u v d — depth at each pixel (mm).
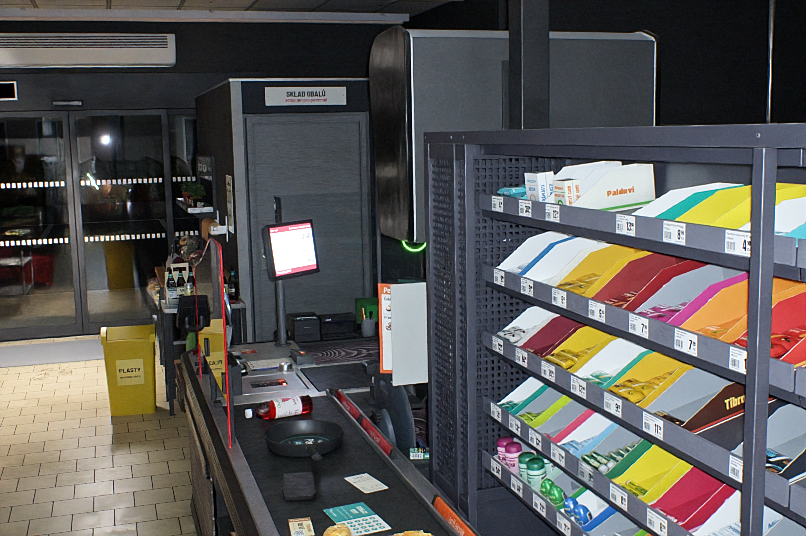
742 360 1563
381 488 2887
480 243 2658
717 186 1987
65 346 8720
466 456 2667
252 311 6999
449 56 2985
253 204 6823
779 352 1522
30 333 9064
